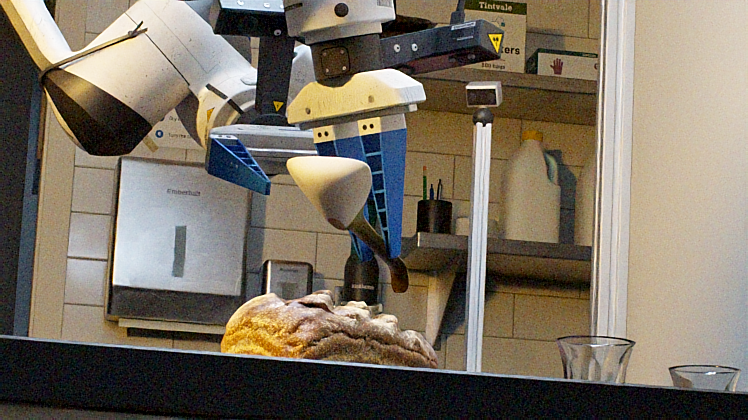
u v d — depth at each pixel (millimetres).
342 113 1791
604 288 2860
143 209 4687
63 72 2015
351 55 1776
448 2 5028
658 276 2748
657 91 2817
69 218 4778
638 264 2833
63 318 4746
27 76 5058
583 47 5068
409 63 1891
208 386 1028
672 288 2690
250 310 1491
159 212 4692
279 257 4855
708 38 2636
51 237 4764
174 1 2010
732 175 2514
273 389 1034
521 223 4748
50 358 1016
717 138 2575
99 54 2010
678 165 2708
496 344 4908
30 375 1012
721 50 2587
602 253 2868
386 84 1757
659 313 2731
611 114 2904
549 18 5065
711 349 2532
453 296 4910
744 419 1077
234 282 4695
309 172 1692
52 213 4773
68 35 4848
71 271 4767
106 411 1027
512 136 4999
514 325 4923
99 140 2010
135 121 2013
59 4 4858
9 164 5007
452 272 4728
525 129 5008
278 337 1467
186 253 4687
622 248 2875
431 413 1047
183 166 4720
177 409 1023
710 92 2613
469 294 2813
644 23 2895
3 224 4977
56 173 4790
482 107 2865
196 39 2008
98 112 1995
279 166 1939
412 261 4798
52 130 4805
